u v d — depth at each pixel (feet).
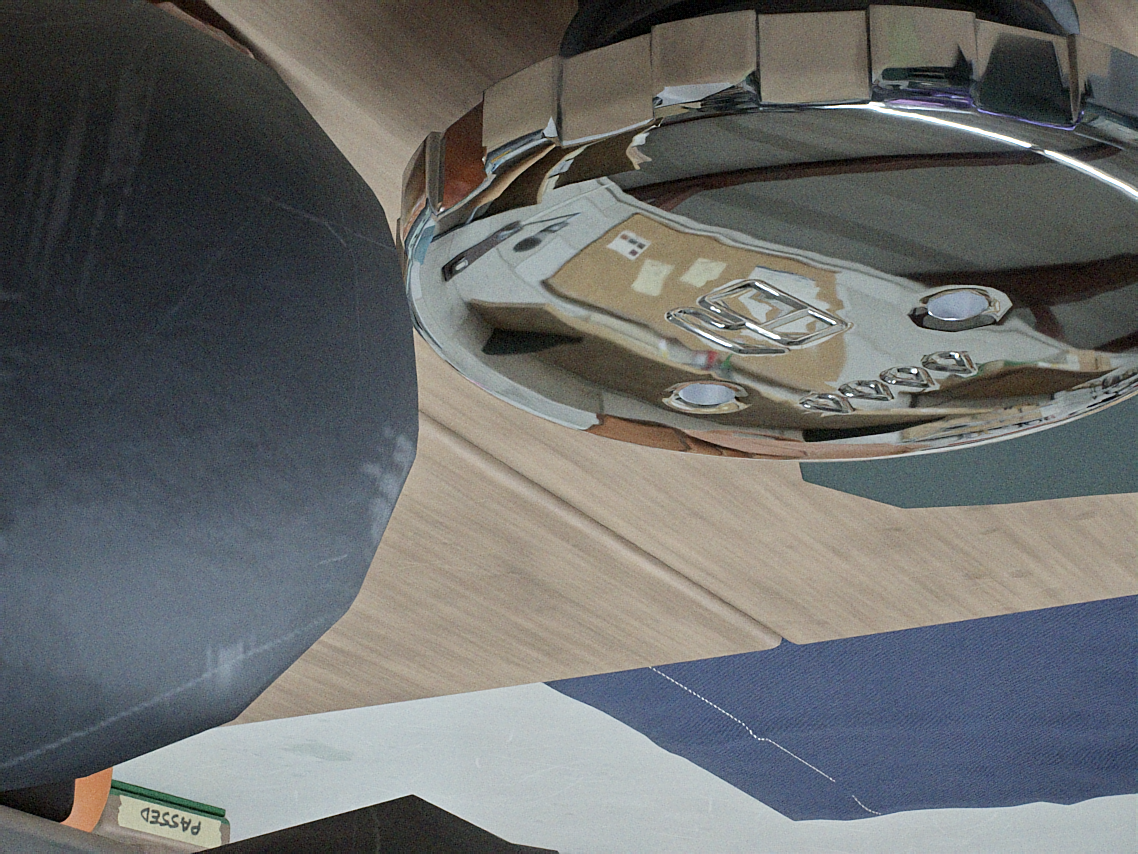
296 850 0.295
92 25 0.248
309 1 0.817
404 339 0.258
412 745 2.677
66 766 0.253
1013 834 3.032
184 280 0.233
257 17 0.826
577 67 0.691
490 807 2.923
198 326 0.234
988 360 0.771
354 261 0.251
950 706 2.506
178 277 0.233
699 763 2.714
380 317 0.254
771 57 0.668
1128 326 0.755
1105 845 3.086
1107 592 1.355
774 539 1.282
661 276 0.723
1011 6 0.742
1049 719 2.544
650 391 0.797
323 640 1.444
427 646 1.452
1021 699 2.485
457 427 1.149
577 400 0.811
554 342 0.768
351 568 0.256
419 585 1.353
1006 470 1.102
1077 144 0.675
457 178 0.719
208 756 2.731
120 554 0.233
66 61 0.241
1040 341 0.759
